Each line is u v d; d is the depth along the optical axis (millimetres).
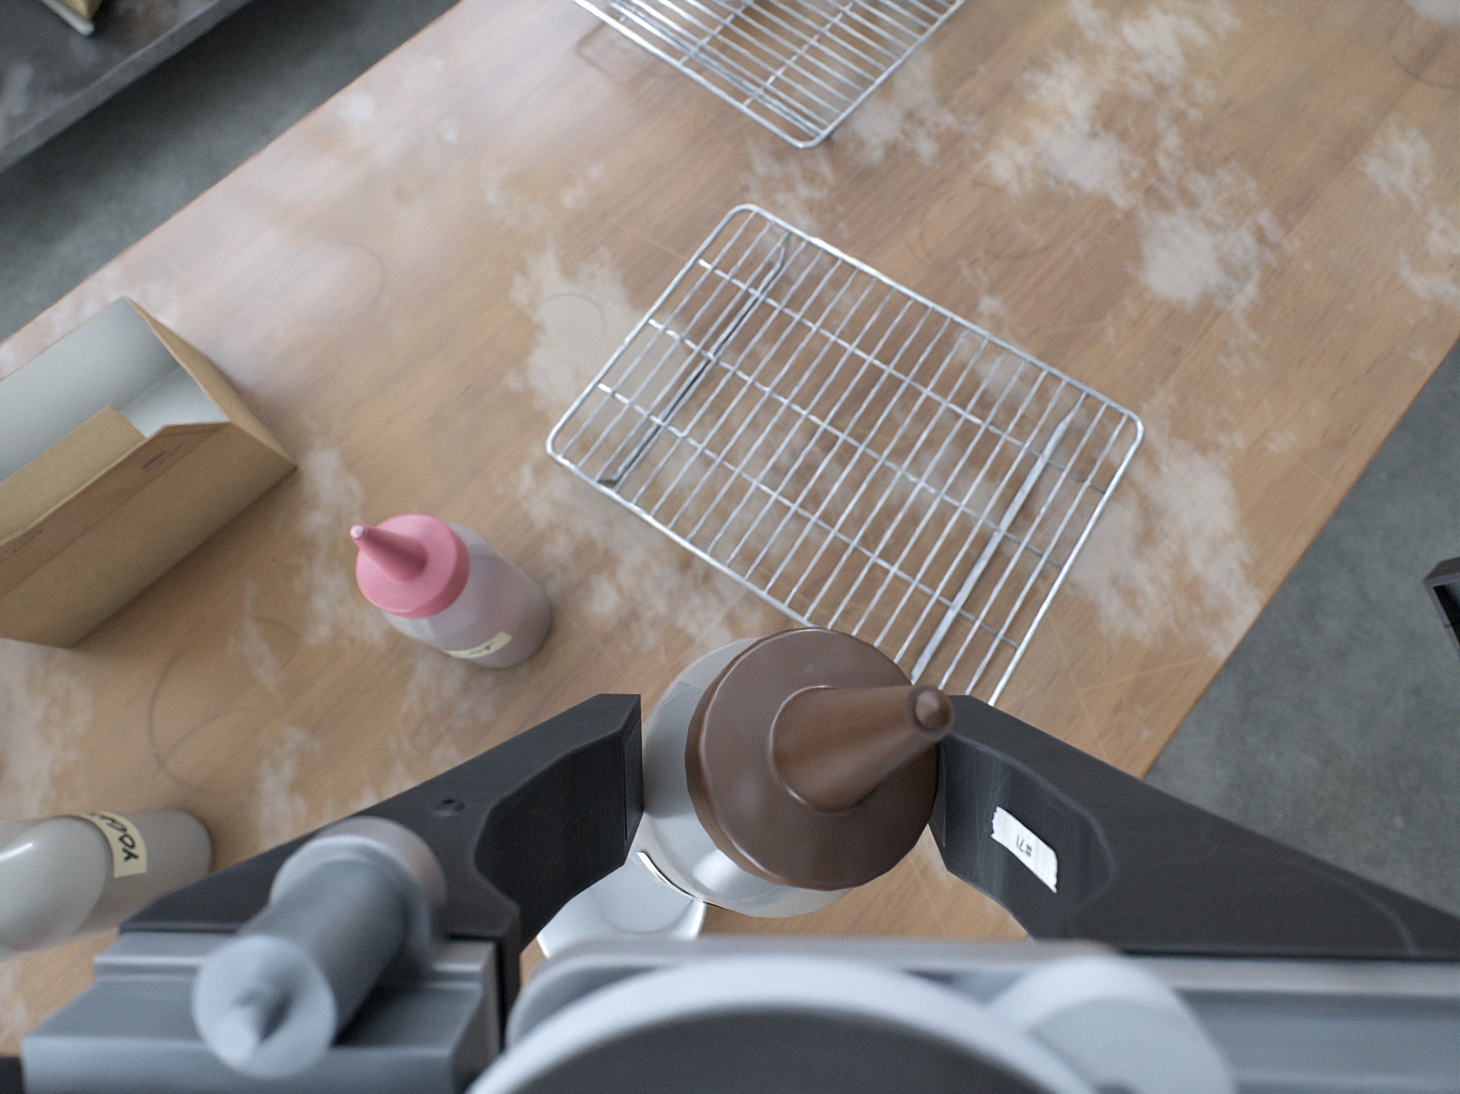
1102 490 449
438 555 328
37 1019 400
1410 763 1272
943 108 574
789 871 124
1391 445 1446
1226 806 1257
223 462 446
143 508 427
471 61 597
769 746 129
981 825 126
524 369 512
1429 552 1381
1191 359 505
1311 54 583
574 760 127
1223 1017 69
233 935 80
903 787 132
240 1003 60
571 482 487
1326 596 1360
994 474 483
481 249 543
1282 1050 65
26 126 1452
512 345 518
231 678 453
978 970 55
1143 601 456
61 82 1485
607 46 599
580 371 511
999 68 585
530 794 116
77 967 407
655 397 504
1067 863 106
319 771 436
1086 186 549
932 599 429
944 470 484
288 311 530
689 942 58
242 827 427
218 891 86
